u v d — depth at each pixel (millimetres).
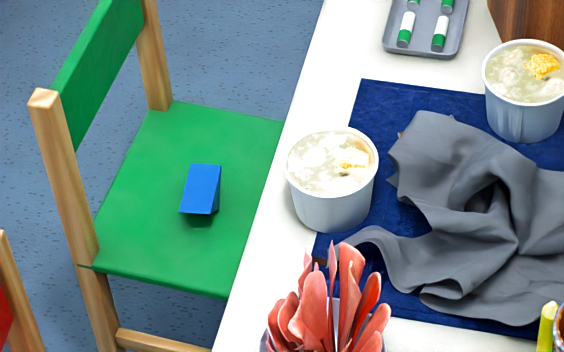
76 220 1676
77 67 1591
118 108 2320
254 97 2316
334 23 1673
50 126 1547
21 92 2358
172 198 1800
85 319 2052
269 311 1412
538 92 1485
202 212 1731
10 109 2335
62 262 2122
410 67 1618
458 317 1388
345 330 1297
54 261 2124
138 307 2060
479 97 1575
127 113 2311
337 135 1466
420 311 1396
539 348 1341
